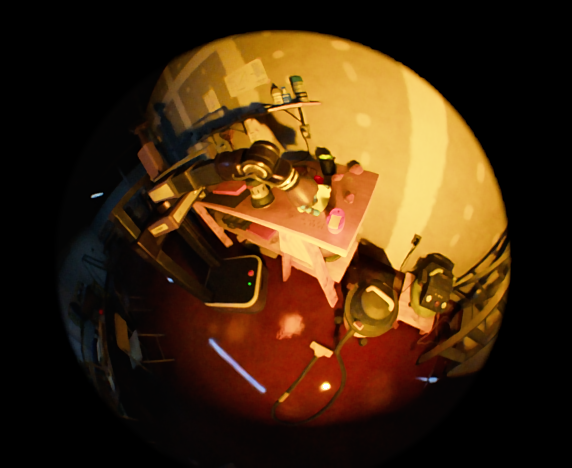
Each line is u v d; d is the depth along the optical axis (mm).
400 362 747
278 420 701
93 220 3072
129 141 2617
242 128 982
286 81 450
